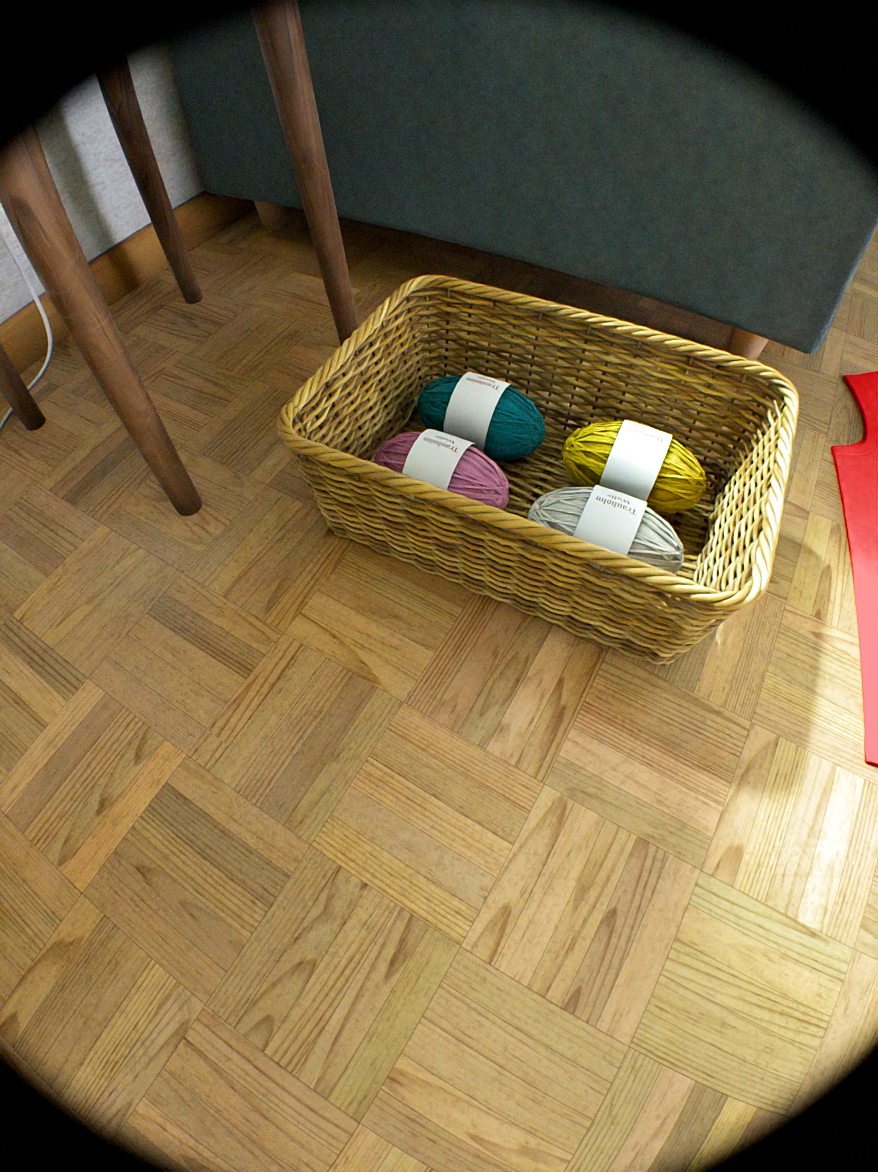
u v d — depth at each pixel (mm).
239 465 551
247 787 389
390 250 762
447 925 341
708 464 496
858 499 502
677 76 381
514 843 365
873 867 341
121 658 445
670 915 337
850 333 648
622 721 405
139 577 486
